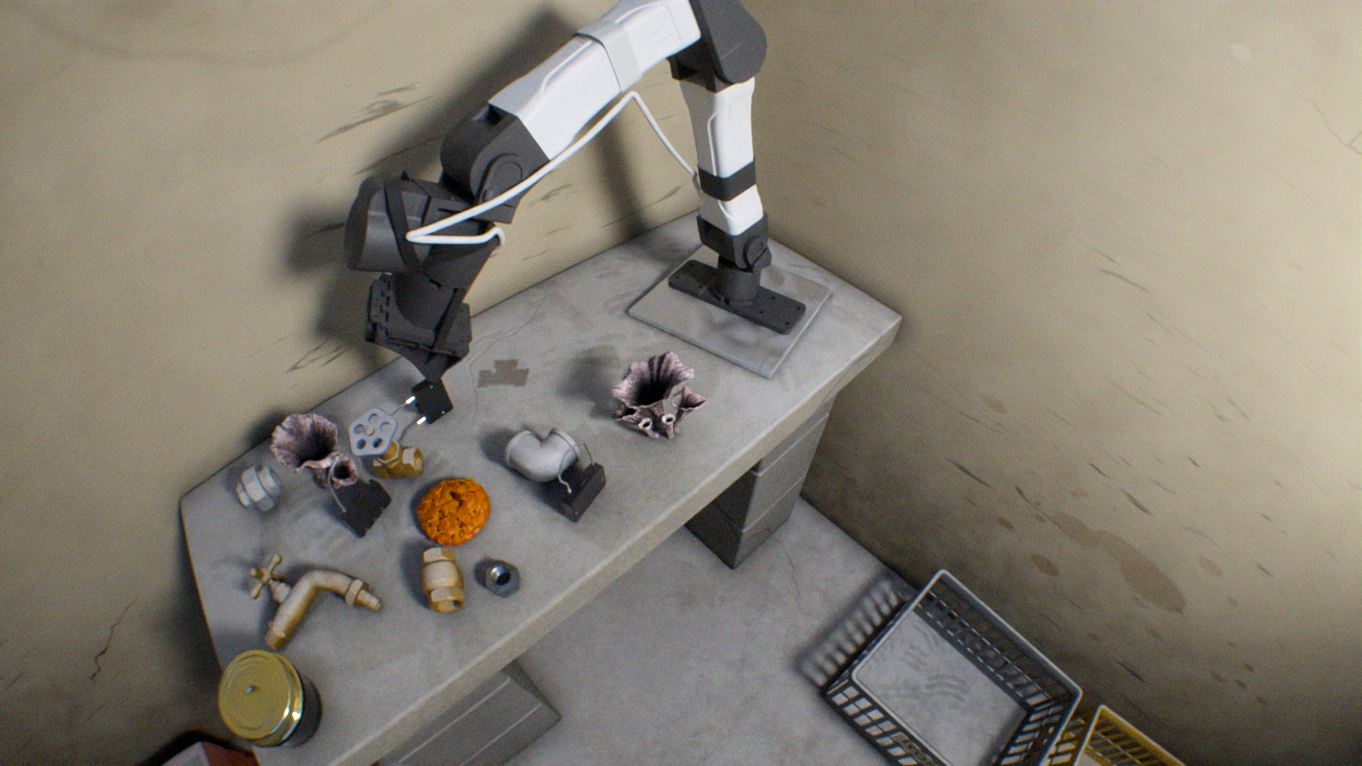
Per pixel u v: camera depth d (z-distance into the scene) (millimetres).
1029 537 818
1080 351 606
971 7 476
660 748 894
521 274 766
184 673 587
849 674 840
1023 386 701
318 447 504
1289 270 349
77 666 394
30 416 282
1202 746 653
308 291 524
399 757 512
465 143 358
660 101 751
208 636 609
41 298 259
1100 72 416
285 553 472
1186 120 372
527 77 371
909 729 762
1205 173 383
